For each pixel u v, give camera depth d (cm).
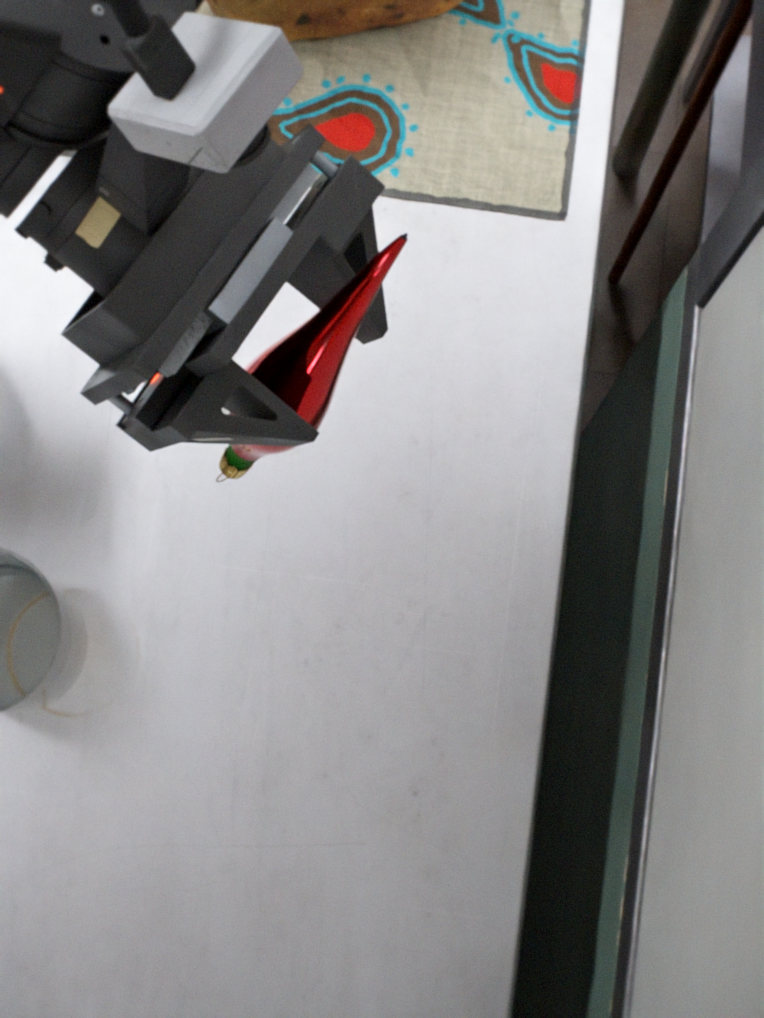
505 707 67.5
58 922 65.5
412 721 67.4
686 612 62.9
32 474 69.7
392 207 72.6
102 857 66.1
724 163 150.6
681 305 73.3
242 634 68.2
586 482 104.2
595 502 97.5
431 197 72.6
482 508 69.4
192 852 66.1
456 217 72.5
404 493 69.6
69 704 67.5
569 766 92.1
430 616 68.4
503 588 68.7
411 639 68.1
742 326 59.2
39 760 67.0
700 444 64.9
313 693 67.6
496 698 67.6
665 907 58.5
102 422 70.3
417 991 64.9
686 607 63.0
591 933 74.2
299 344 46.5
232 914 65.6
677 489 67.8
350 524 69.3
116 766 66.9
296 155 43.5
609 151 73.6
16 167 40.9
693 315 69.6
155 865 66.0
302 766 66.9
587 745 85.4
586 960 74.6
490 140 73.2
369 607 68.5
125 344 42.9
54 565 68.8
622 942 65.3
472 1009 64.7
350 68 74.1
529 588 68.7
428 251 72.1
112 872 65.9
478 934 65.4
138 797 66.6
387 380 70.7
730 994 46.6
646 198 142.2
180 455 69.9
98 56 35.5
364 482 69.7
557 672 105.9
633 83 171.7
